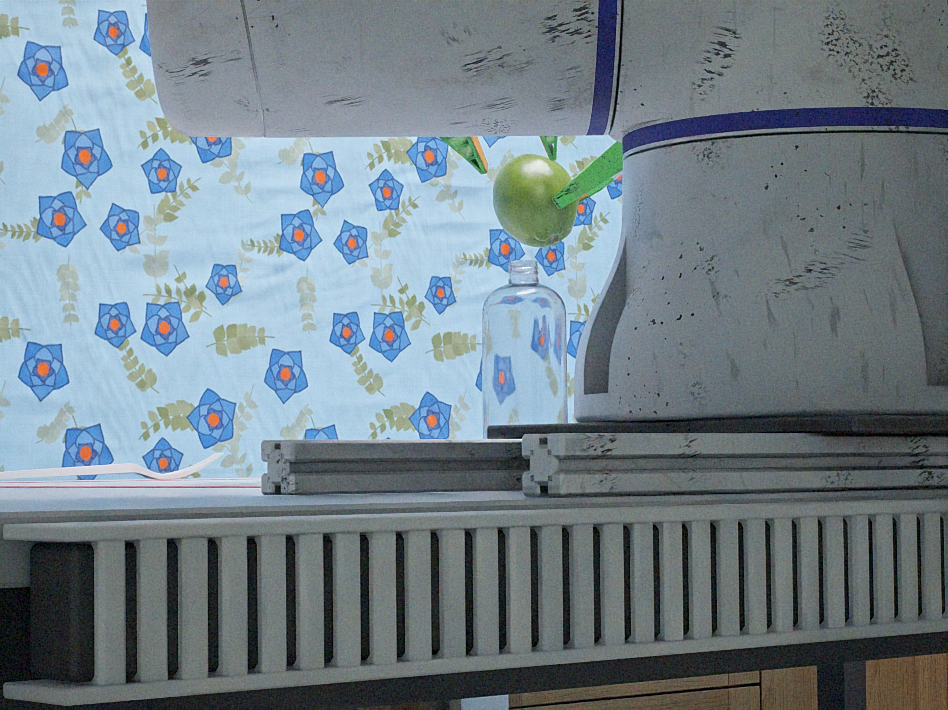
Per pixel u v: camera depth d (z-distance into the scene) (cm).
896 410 87.2
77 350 215.0
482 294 246.6
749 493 82.5
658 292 91.5
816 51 89.9
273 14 90.6
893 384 87.2
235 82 92.6
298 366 230.9
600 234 257.9
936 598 81.8
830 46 89.8
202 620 62.3
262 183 229.0
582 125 95.9
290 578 64.5
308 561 64.6
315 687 69.5
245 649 63.1
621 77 92.9
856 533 79.3
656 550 73.6
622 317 92.7
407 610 67.0
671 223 92.5
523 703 281.3
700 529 74.4
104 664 60.3
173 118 95.2
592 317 95.7
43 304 212.9
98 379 216.3
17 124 211.9
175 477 196.6
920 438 88.2
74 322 214.9
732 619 75.2
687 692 298.8
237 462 225.8
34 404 211.9
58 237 214.2
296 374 230.7
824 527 78.5
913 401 87.3
